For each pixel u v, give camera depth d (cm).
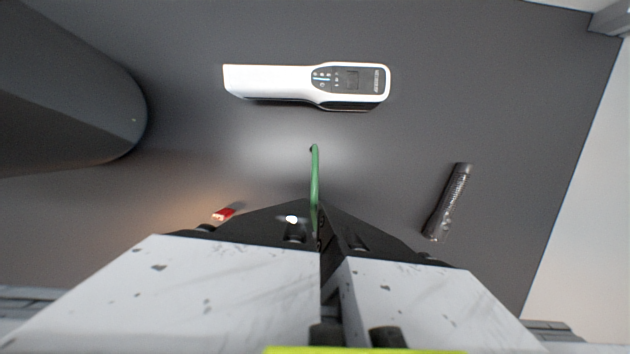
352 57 24.6
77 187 24.8
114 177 25.0
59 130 14.6
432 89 26.2
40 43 12.8
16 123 12.2
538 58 26.6
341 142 26.5
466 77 26.3
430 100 26.4
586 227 28.1
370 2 23.7
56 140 14.9
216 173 25.9
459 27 25.0
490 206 30.2
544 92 27.6
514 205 30.5
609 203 26.3
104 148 19.4
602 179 27.2
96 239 26.2
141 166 25.0
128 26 22.1
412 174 28.2
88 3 21.4
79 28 21.8
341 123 26.0
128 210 25.9
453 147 28.0
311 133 26.0
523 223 31.3
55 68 13.4
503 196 30.1
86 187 24.9
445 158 28.2
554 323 5.1
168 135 24.6
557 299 30.2
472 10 24.8
